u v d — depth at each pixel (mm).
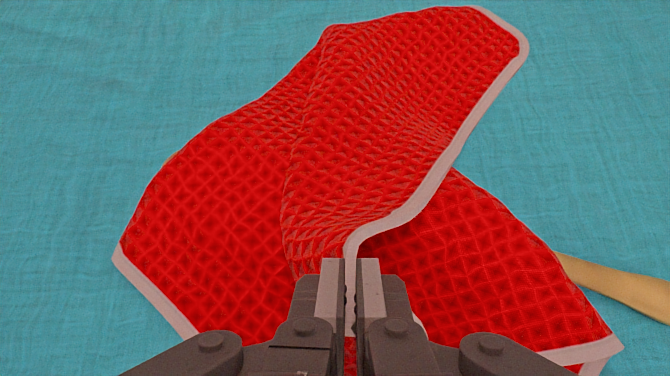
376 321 102
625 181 231
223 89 268
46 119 260
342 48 238
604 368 189
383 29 259
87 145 251
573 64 270
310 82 258
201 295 197
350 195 189
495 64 267
